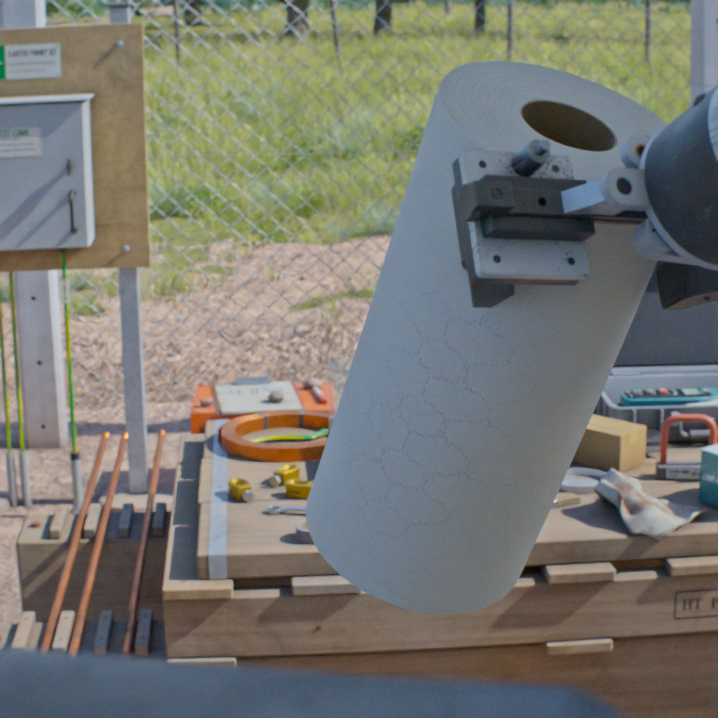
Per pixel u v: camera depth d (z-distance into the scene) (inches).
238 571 86.11
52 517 111.97
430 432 25.86
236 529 89.68
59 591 96.51
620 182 20.48
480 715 6.92
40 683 7.27
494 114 24.27
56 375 178.75
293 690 7.21
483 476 26.18
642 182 20.60
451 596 27.92
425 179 24.57
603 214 20.97
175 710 7.00
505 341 24.57
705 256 20.46
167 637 85.81
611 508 92.13
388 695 7.14
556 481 27.30
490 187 20.23
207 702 7.09
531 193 20.68
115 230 153.02
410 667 89.35
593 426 99.95
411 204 25.09
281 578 109.22
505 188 20.31
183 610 85.50
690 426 104.23
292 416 110.15
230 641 86.14
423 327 25.15
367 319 26.96
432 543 27.09
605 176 20.45
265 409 158.62
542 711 6.94
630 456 98.97
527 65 26.27
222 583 85.67
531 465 26.32
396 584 27.75
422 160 24.75
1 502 158.83
